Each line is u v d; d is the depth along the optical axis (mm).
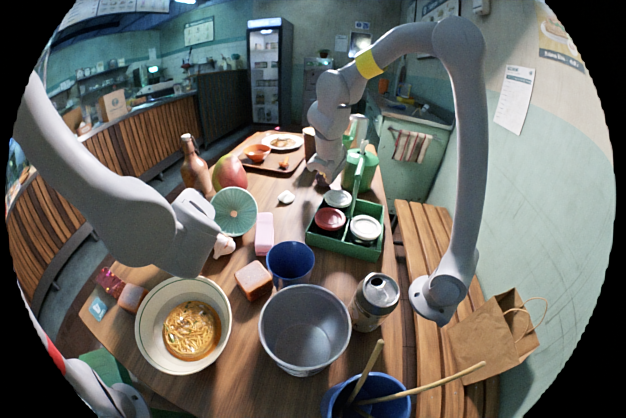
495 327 322
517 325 309
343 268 412
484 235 707
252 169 746
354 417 177
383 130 1221
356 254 427
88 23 1431
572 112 209
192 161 533
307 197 616
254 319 310
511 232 537
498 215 632
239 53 3198
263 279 343
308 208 573
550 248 324
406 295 1088
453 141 1086
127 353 197
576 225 222
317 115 375
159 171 1860
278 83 2896
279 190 639
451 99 1099
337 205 487
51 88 963
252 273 351
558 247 289
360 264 421
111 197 99
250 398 198
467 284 234
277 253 329
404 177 1379
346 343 172
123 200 106
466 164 211
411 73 1985
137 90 2781
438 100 1307
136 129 1449
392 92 2991
